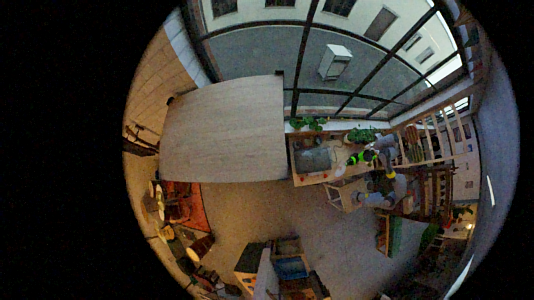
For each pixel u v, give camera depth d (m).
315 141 1.148
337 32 0.298
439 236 2.668
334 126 1.165
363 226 1.972
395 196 0.697
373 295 1.235
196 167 0.193
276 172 0.271
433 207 0.876
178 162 0.163
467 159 1.276
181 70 0.125
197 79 0.227
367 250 1.828
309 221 1.731
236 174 0.236
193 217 0.943
